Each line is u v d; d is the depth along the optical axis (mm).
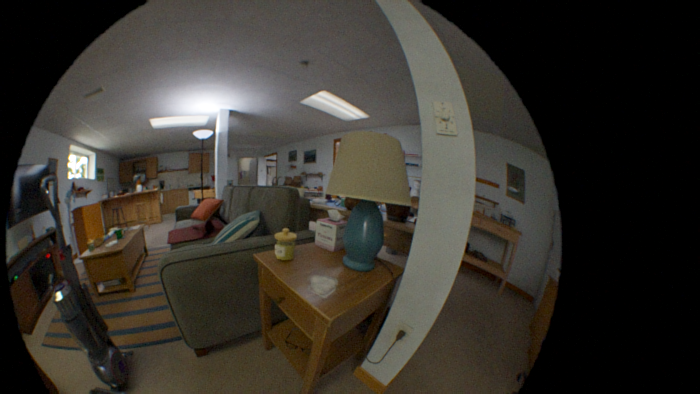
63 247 283
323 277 540
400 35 162
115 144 2358
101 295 1005
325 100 2042
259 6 303
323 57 996
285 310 574
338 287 485
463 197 279
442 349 677
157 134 2841
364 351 741
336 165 500
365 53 776
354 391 598
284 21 503
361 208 535
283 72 1352
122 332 745
